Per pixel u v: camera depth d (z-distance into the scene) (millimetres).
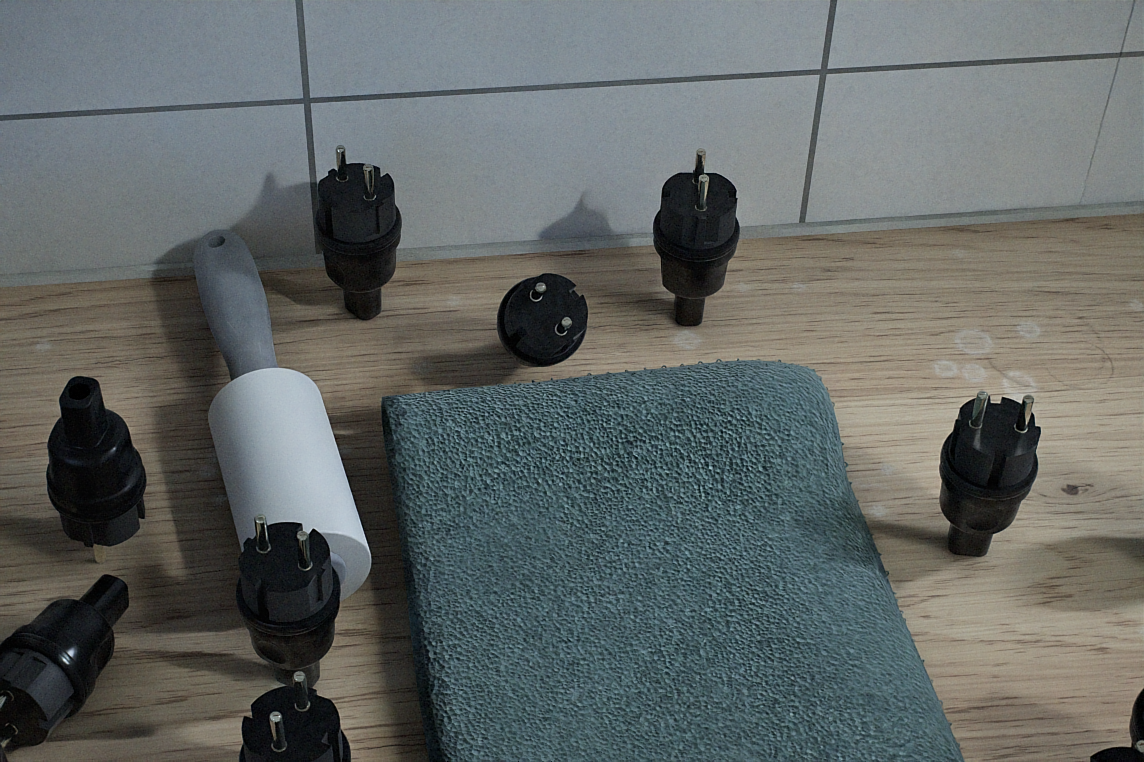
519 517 897
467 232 1046
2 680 807
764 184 1049
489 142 1007
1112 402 989
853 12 978
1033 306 1035
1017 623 893
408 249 1047
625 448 912
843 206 1067
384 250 972
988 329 1022
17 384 977
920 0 978
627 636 858
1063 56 1014
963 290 1042
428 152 1006
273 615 805
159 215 1013
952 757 826
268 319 969
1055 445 968
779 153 1035
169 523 920
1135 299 1041
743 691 839
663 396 921
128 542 911
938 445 966
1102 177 1075
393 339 1006
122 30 933
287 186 1010
